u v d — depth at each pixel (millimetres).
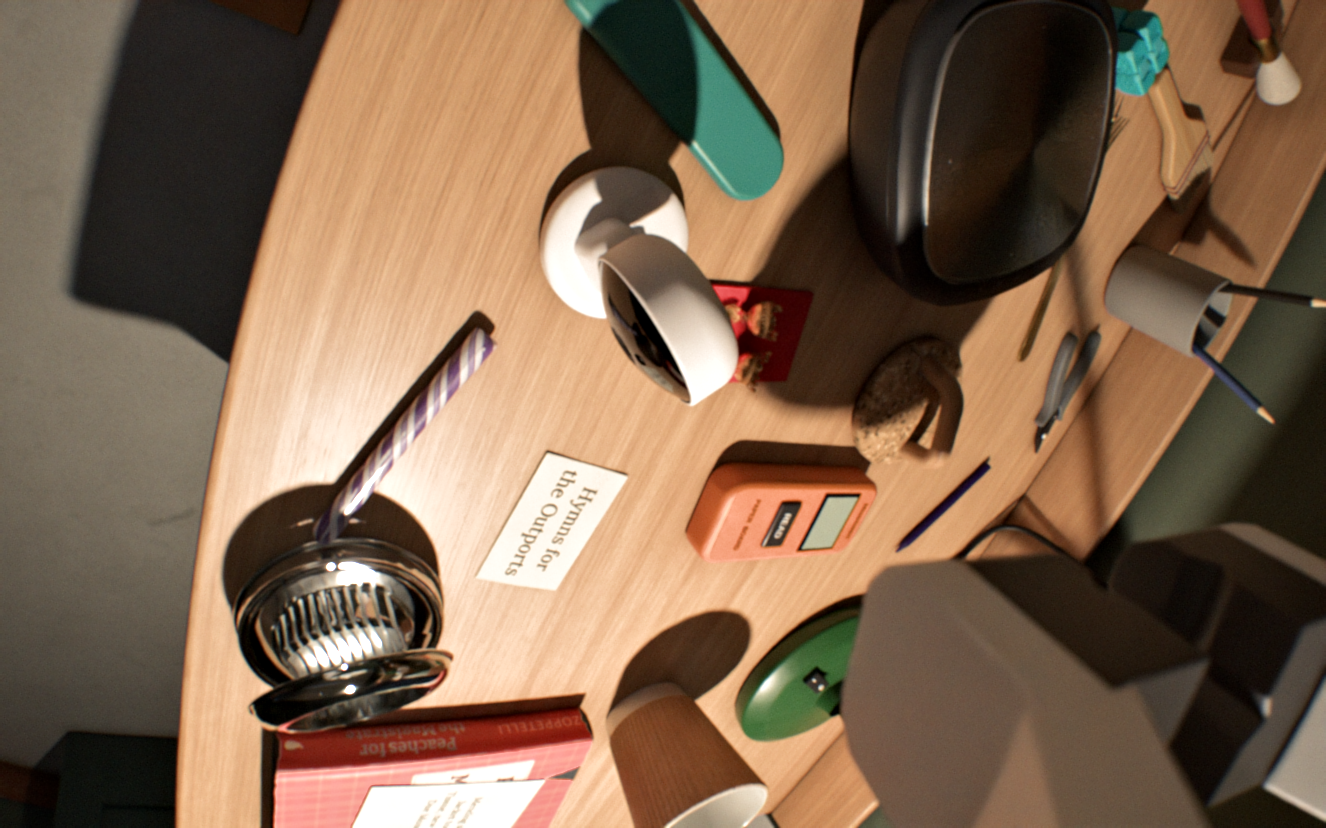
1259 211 489
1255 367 502
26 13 648
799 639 546
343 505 290
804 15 280
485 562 360
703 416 379
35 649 1091
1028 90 284
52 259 824
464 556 352
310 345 258
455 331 286
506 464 335
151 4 732
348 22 205
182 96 817
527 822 474
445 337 285
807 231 345
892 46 266
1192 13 400
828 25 288
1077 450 601
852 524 466
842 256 365
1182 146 453
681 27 250
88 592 1102
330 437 283
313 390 268
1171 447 555
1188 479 536
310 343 258
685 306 206
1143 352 564
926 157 282
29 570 1018
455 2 218
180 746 328
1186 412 529
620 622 442
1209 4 404
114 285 893
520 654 414
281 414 266
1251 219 494
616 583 420
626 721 477
